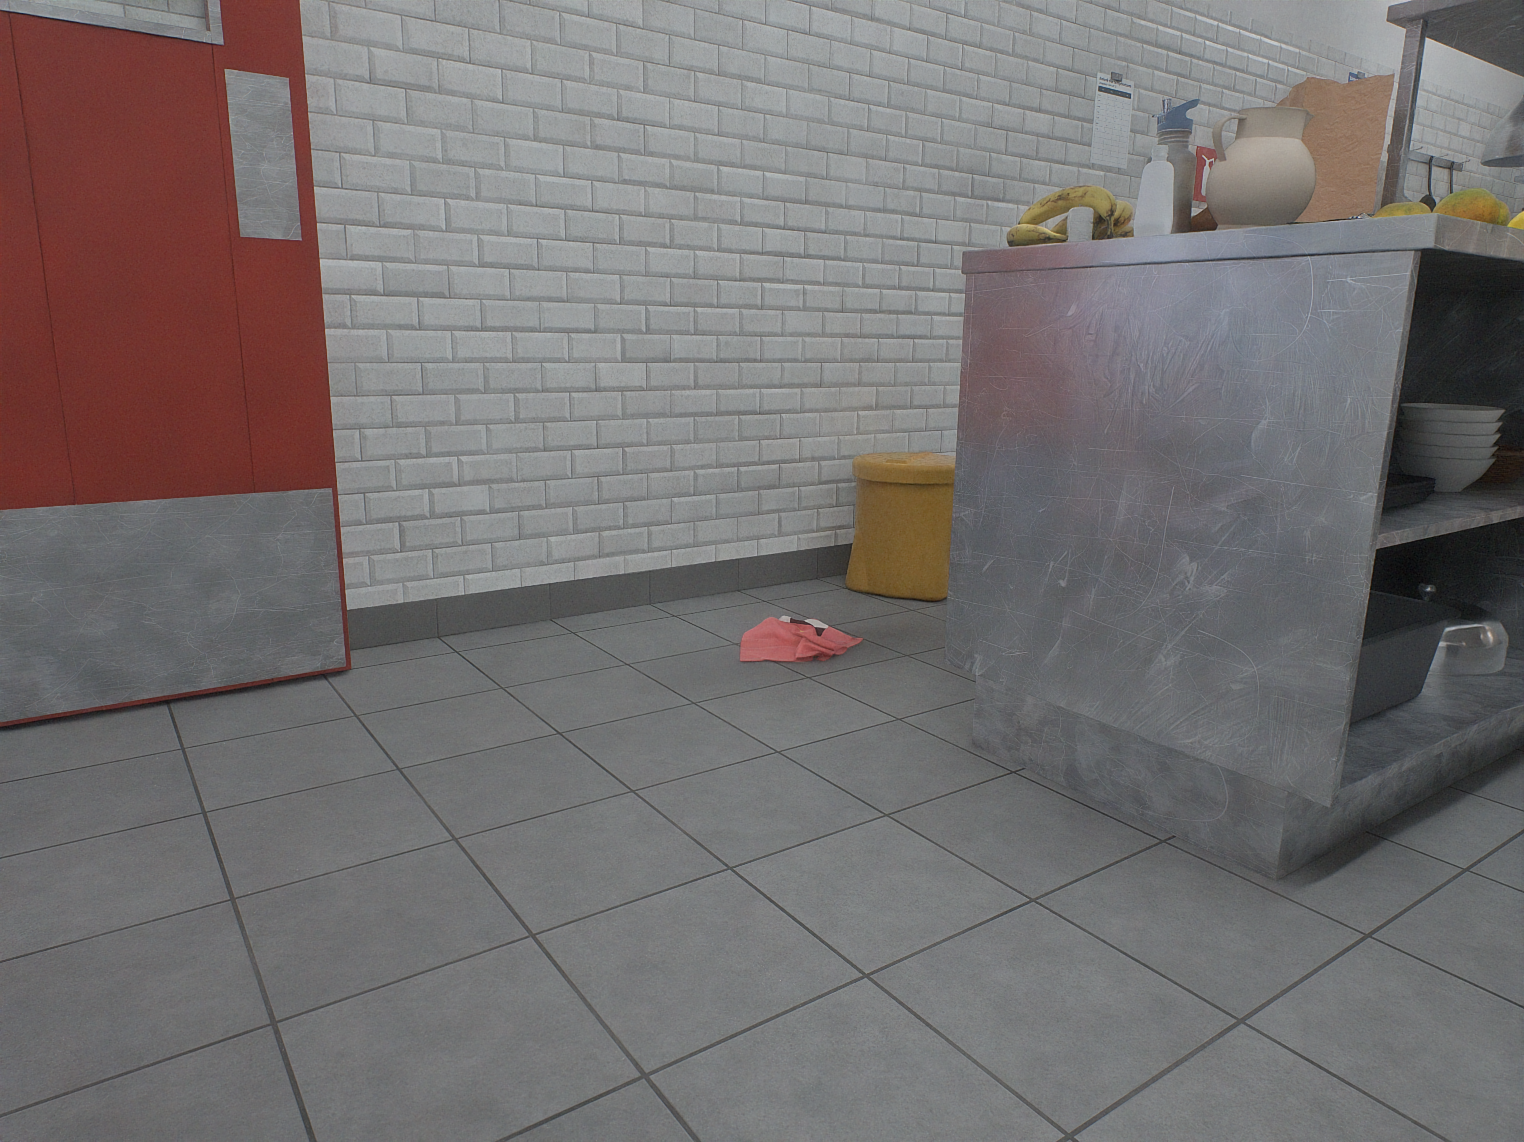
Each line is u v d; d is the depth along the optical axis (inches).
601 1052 42.16
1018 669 68.94
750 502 117.99
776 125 110.43
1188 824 60.69
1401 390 83.16
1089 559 63.09
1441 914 53.53
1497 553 78.86
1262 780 55.32
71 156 69.80
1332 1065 42.14
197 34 72.45
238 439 79.05
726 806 64.41
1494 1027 44.68
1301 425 51.41
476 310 95.43
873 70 116.47
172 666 79.34
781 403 117.87
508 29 92.28
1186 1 145.79
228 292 76.77
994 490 68.89
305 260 79.39
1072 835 61.41
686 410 110.68
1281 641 53.55
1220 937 51.10
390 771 68.67
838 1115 38.97
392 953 48.61
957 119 125.14
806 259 116.06
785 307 115.64
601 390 104.39
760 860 57.84
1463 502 62.73
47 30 67.80
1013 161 131.99
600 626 103.59
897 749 73.83
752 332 113.70
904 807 64.70
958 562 72.48
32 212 69.15
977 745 74.53
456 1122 38.29
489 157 93.46
